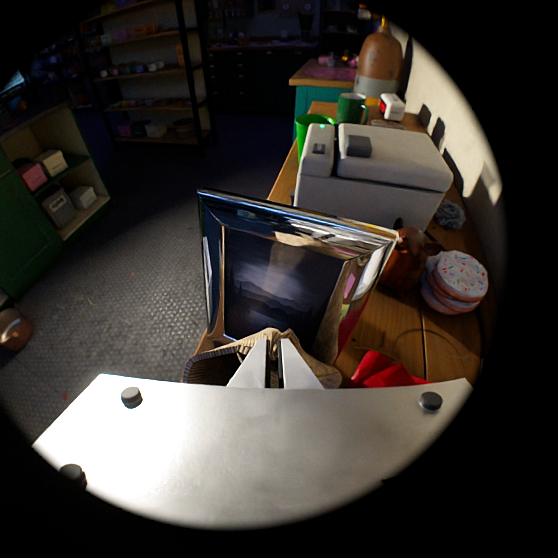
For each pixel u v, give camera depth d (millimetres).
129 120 3066
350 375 253
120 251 1724
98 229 1924
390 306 305
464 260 273
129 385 72
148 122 2796
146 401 66
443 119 573
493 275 311
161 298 1419
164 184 2313
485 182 364
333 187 330
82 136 1647
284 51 2745
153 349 1209
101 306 1411
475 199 398
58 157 1573
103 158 2906
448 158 533
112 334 1280
